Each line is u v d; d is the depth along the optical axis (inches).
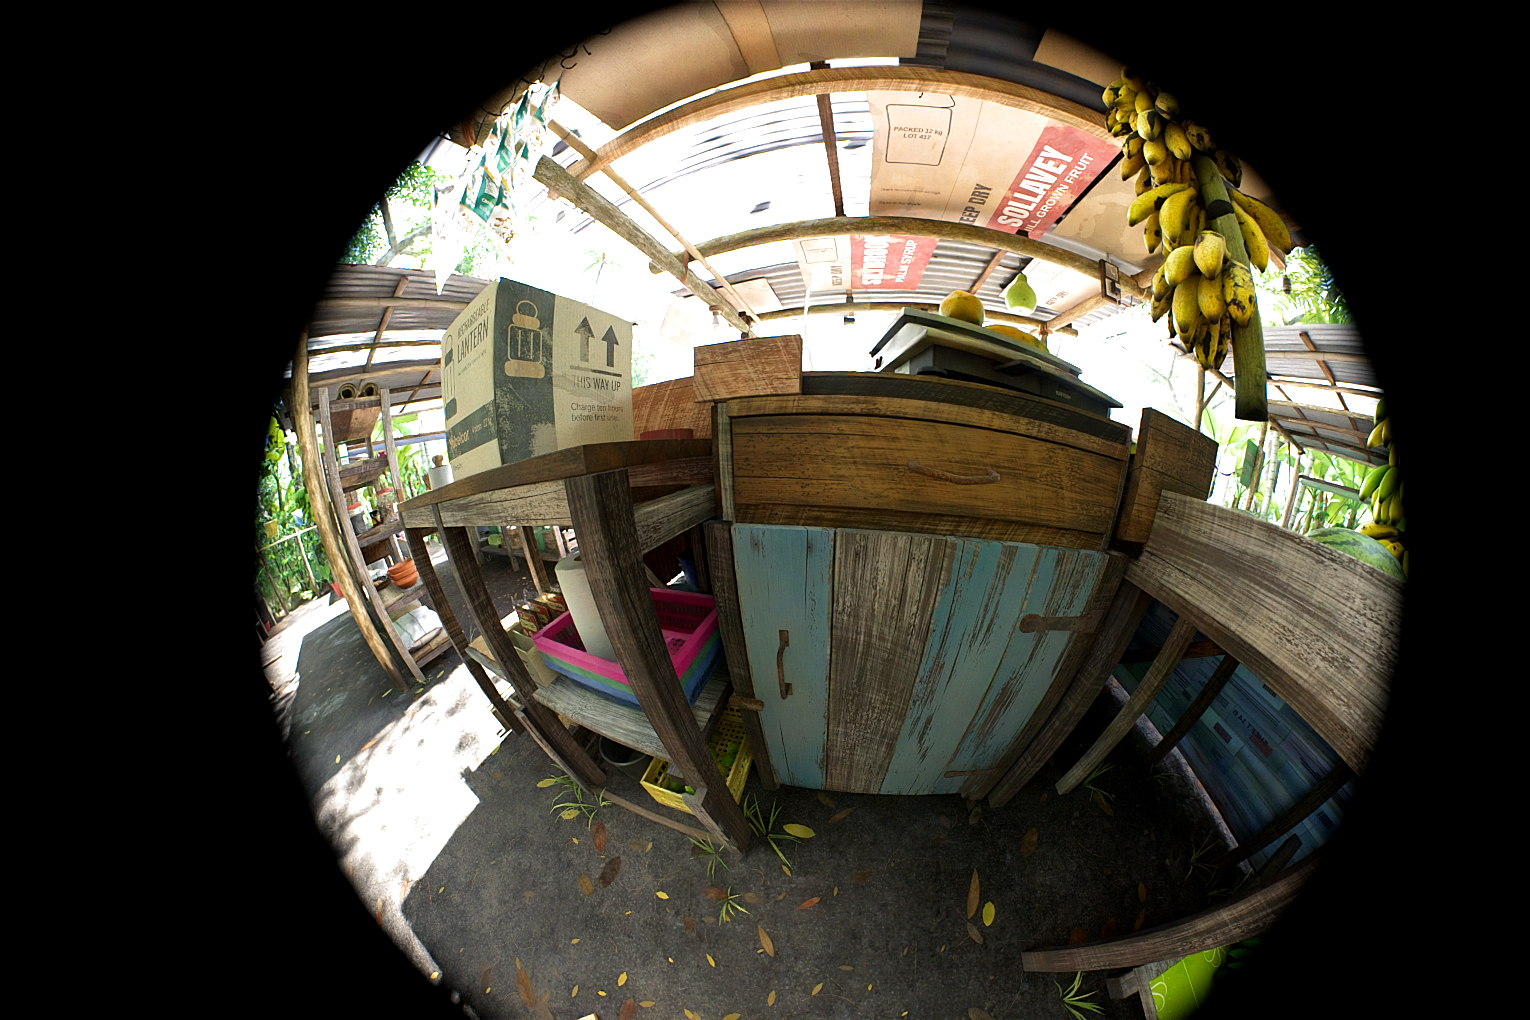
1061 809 23.10
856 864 21.33
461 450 8.06
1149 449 9.98
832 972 10.85
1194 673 22.25
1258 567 4.66
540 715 18.92
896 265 41.63
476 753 20.36
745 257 38.40
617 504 9.18
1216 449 8.52
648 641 11.48
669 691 12.92
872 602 16.49
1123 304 33.05
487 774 18.75
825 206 26.42
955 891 17.37
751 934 13.75
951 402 13.17
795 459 14.10
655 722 13.12
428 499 9.68
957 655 17.46
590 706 19.35
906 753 22.48
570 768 21.82
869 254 38.32
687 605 27.04
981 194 18.98
